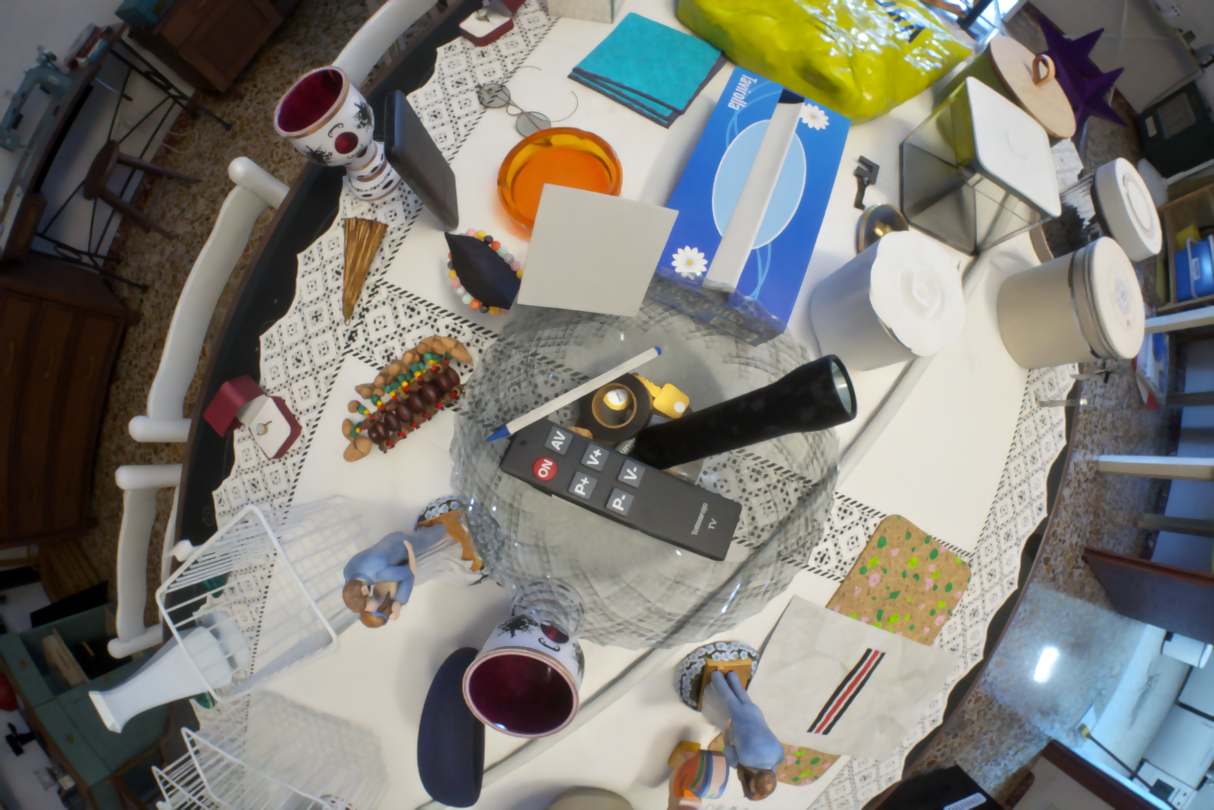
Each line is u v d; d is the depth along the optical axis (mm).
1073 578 1107
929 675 349
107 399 1185
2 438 564
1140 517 1116
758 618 365
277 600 365
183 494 374
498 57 414
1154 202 1218
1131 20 762
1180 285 1056
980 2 357
